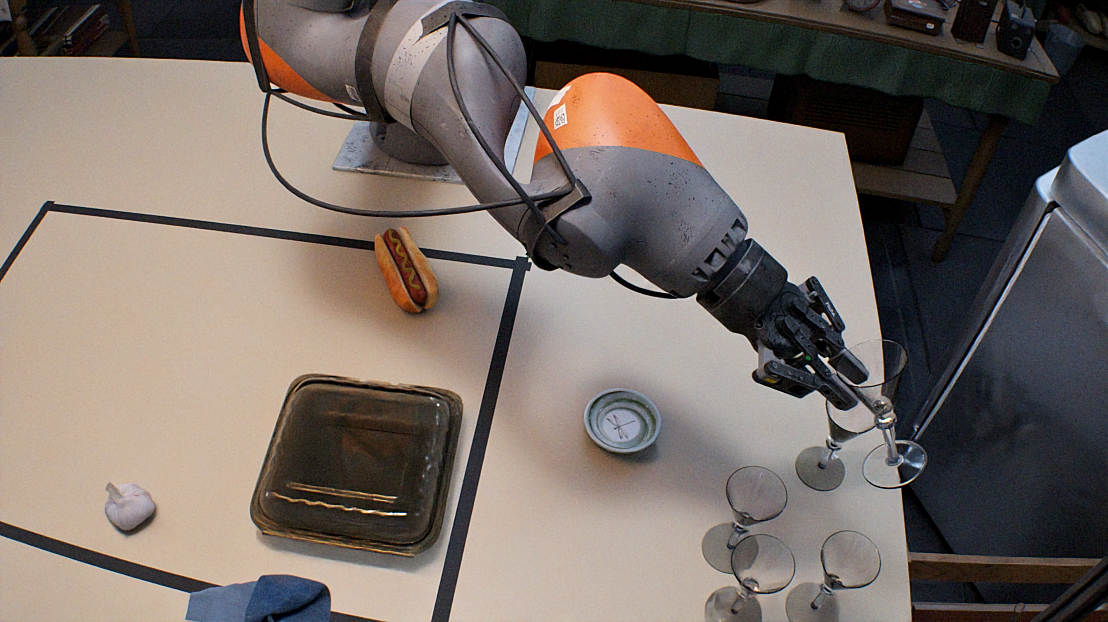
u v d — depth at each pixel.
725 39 2.000
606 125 0.686
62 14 2.841
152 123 1.457
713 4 1.942
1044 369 1.424
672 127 0.717
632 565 0.944
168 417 1.038
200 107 1.493
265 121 0.828
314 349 1.128
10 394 1.038
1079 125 3.169
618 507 0.994
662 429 1.072
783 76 2.419
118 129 1.444
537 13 2.016
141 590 0.875
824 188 1.419
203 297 1.179
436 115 0.738
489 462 1.027
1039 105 1.963
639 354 1.152
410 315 1.177
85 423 1.019
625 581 0.930
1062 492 1.425
